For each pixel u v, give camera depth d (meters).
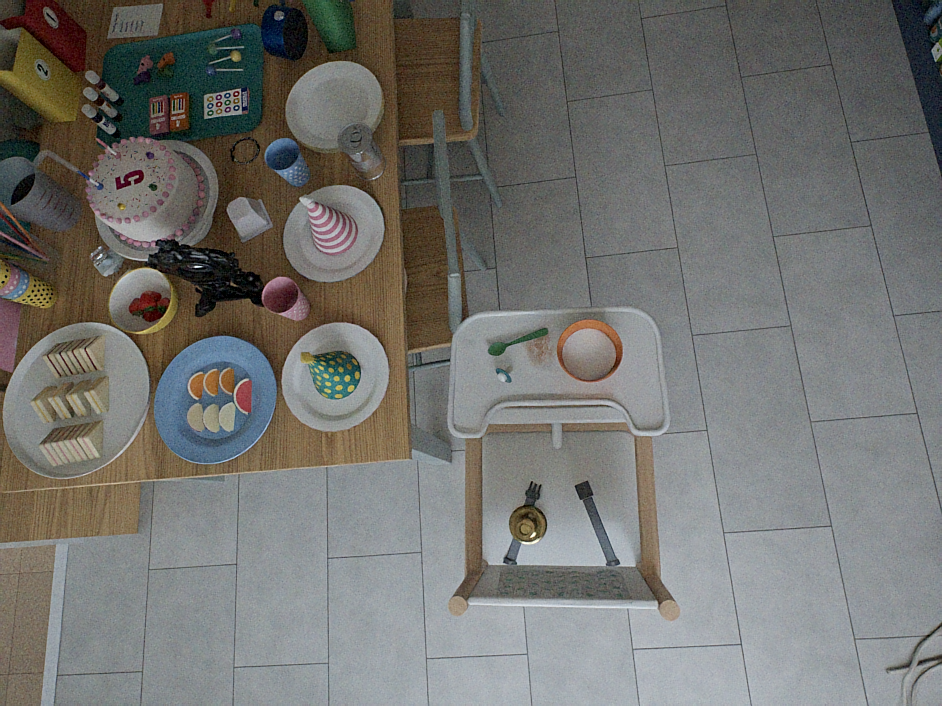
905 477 1.803
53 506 1.799
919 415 1.838
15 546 1.835
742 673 1.737
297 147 1.361
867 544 1.774
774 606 1.767
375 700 1.842
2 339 1.565
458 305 1.360
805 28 2.186
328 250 1.357
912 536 1.764
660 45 2.243
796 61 2.160
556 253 2.105
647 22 2.273
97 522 1.922
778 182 2.064
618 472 1.384
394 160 1.412
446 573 1.903
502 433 1.438
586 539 1.359
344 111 1.439
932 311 1.903
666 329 1.995
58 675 1.980
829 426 1.862
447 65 1.802
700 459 1.887
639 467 1.238
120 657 1.969
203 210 1.314
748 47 2.196
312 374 1.208
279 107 1.487
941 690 1.668
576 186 2.154
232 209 1.366
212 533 2.026
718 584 1.799
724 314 1.983
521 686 1.801
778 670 1.728
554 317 1.325
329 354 1.231
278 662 1.904
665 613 0.978
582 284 2.067
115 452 1.326
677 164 2.125
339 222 1.317
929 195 1.989
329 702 1.858
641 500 1.223
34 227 1.495
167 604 1.990
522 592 1.047
